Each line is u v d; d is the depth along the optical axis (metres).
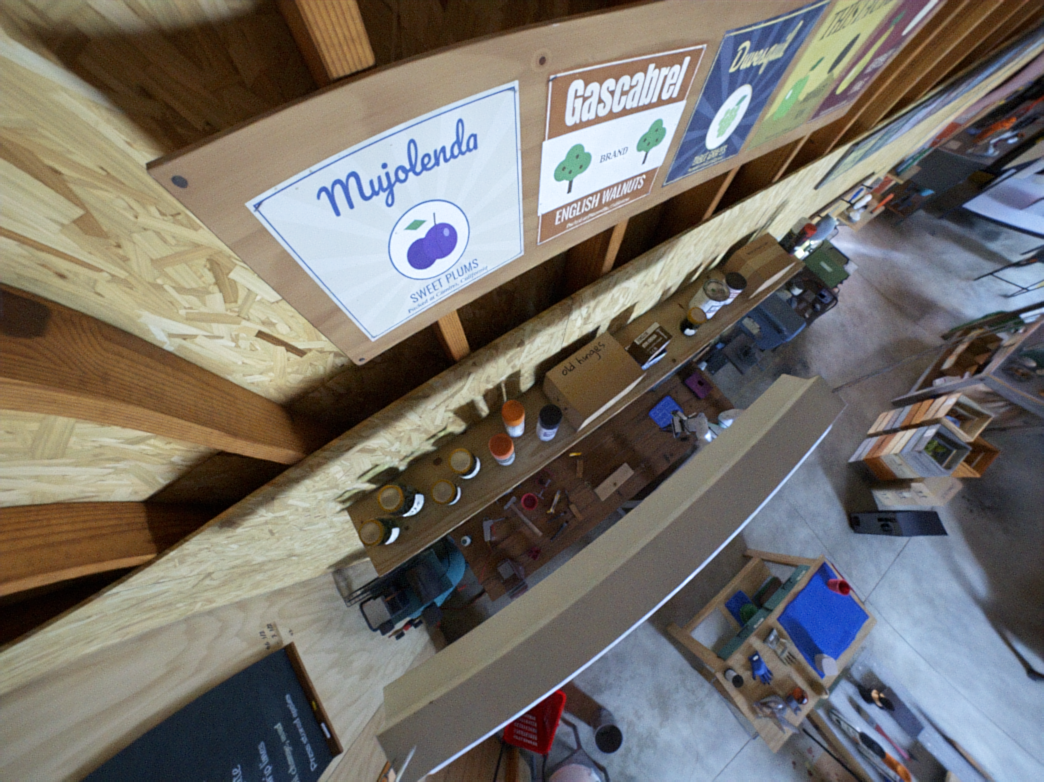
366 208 0.269
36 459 0.355
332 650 1.322
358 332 0.392
